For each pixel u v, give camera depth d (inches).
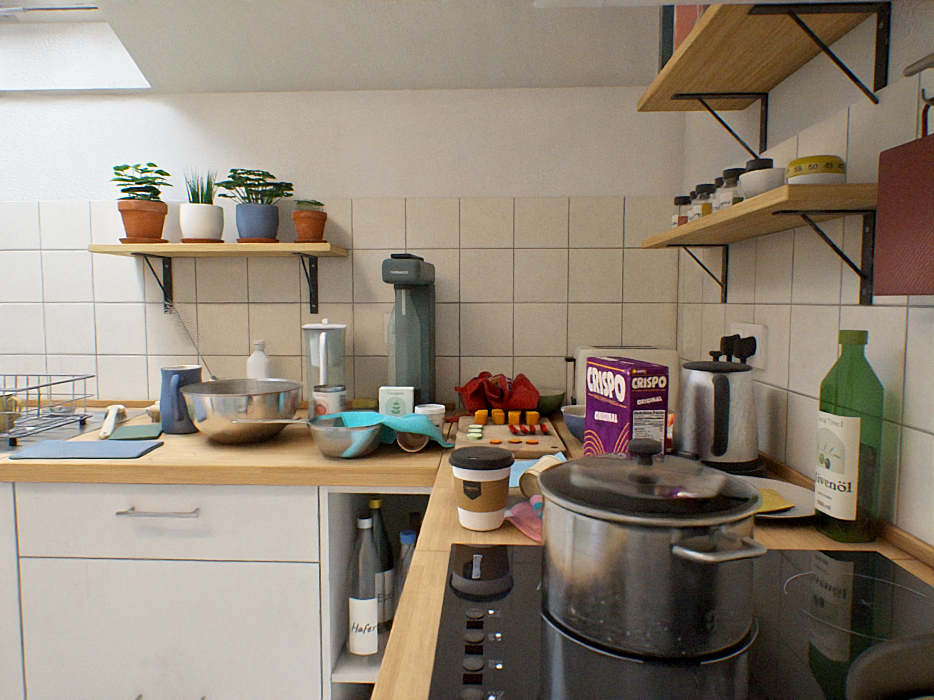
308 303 69.15
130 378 70.69
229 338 69.84
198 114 68.41
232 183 63.36
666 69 42.58
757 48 38.19
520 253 67.71
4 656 48.66
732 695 18.88
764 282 46.44
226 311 69.63
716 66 41.13
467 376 68.95
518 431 54.30
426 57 63.01
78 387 71.05
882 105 32.58
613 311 67.71
